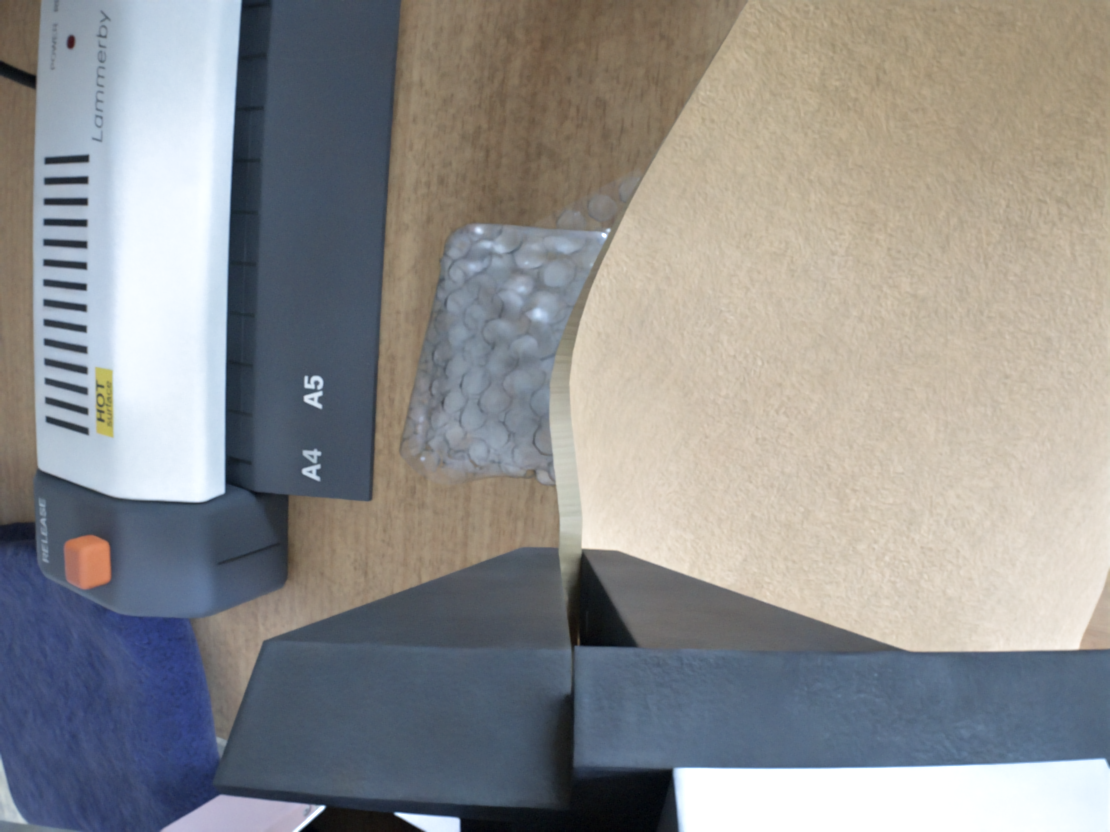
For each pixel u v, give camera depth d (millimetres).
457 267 287
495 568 98
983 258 148
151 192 270
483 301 284
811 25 141
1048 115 140
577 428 146
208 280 281
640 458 161
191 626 377
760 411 160
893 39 141
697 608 68
